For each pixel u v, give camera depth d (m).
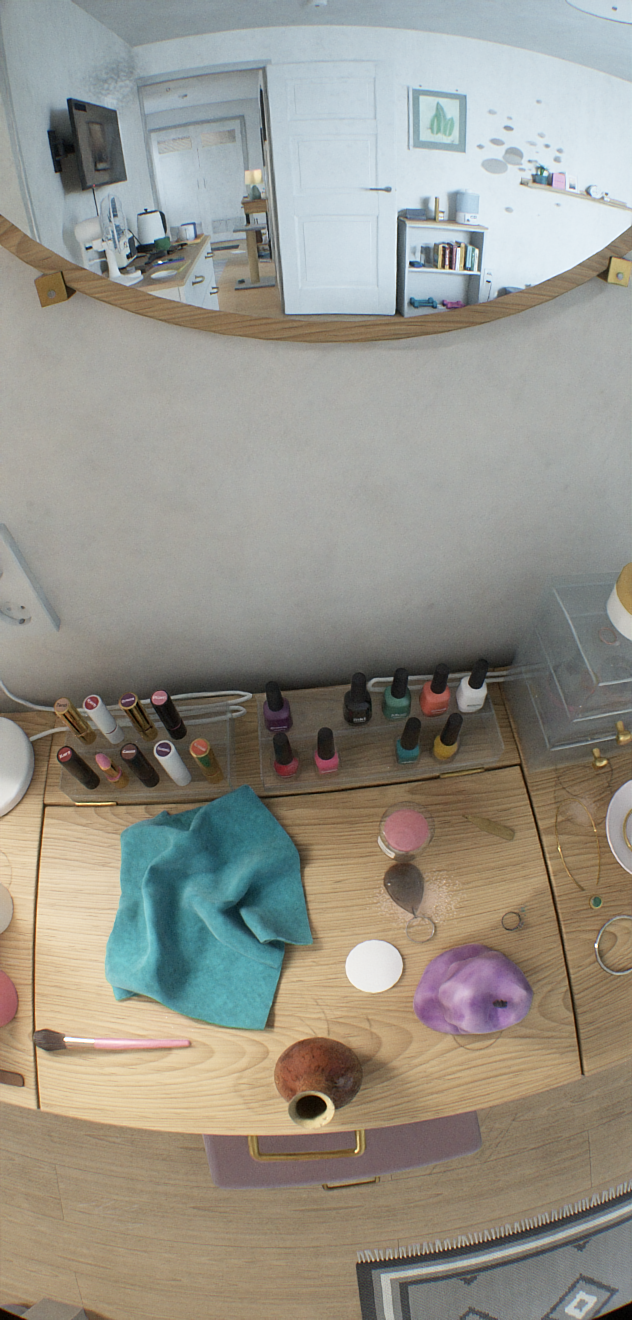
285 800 0.534
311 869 0.488
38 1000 0.397
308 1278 0.506
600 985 0.383
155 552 0.480
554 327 0.320
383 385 0.364
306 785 0.543
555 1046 0.352
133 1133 0.772
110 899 0.470
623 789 0.491
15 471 0.384
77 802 0.533
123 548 0.471
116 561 0.483
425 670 0.685
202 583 0.520
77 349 0.310
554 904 0.450
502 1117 0.769
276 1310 0.429
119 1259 0.509
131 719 0.508
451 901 0.459
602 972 0.391
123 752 0.491
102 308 0.289
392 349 0.339
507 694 0.595
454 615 0.597
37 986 0.407
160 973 0.395
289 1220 0.630
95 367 0.325
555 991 0.388
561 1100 0.769
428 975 0.398
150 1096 0.343
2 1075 0.335
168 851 0.459
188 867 0.472
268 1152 0.476
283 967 0.429
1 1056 0.351
